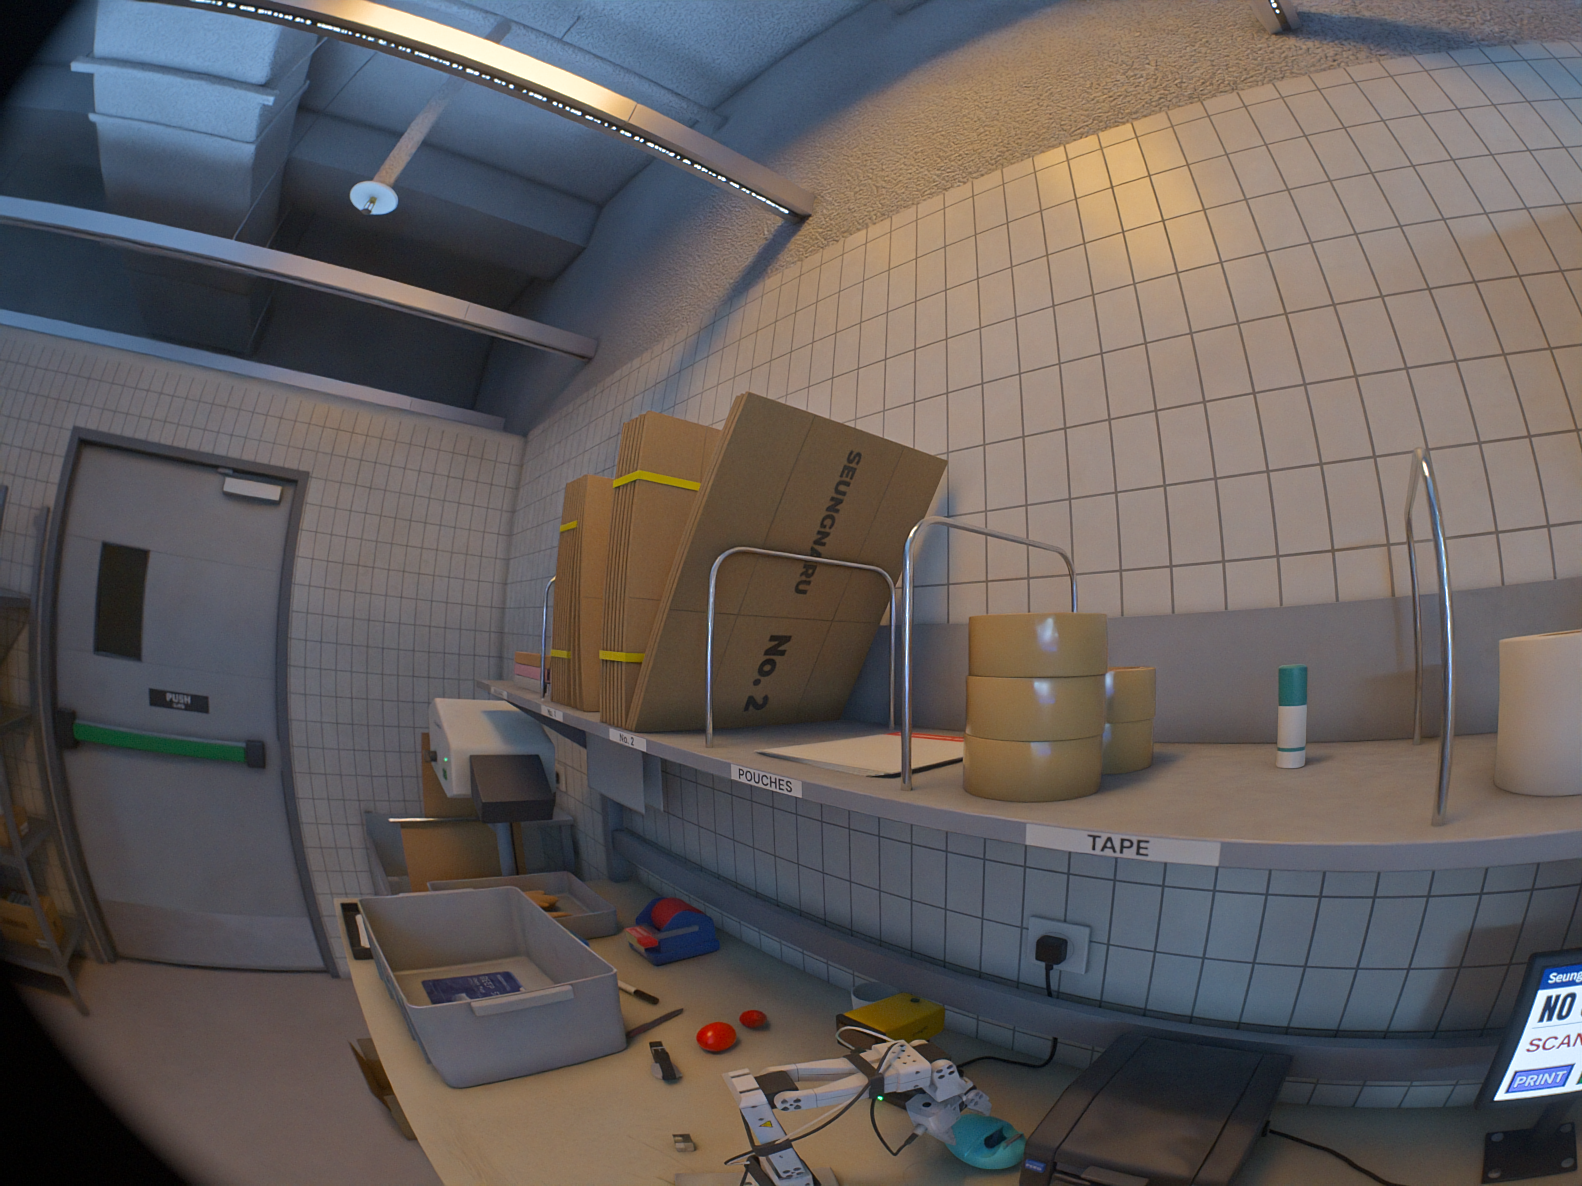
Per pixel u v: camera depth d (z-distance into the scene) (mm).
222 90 565
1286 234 650
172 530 1137
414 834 1124
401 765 1687
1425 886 439
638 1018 676
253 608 1381
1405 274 553
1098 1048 594
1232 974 534
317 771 1423
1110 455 769
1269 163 666
